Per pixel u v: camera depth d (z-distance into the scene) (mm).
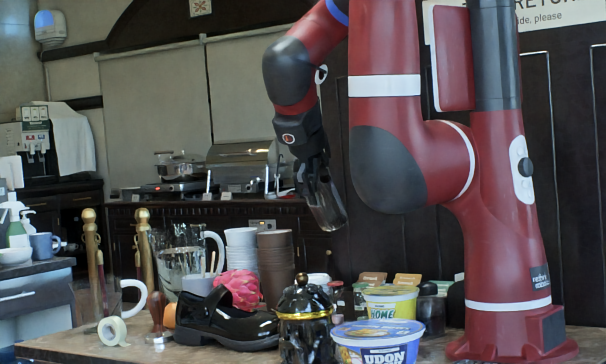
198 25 7331
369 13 1335
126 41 7875
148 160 7869
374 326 1438
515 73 1458
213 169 6712
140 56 7803
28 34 8550
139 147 7923
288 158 6570
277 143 6473
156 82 7713
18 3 8475
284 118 1701
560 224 1686
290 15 6746
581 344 1525
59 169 7934
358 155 1372
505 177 1451
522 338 1439
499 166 1452
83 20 8246
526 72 1698
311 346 1477
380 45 1333
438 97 1406
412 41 1349
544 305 1458
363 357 1370
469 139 1470
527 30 1686
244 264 2031
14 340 3611
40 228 7774
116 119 8073
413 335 1370
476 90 1463
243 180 6569
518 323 1440
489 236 1458
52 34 8339
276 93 1672
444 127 1454
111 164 8174
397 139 1347
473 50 1460
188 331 1743
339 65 1958
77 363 1760
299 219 6079
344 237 1994
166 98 7657
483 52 1448
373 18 1333
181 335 1753
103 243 8300
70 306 3386
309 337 1476
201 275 2021
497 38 1442
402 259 1907
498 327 1447
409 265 1898
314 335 1477
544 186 1698
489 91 1450
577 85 1640
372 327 1432
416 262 1886
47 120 7927
